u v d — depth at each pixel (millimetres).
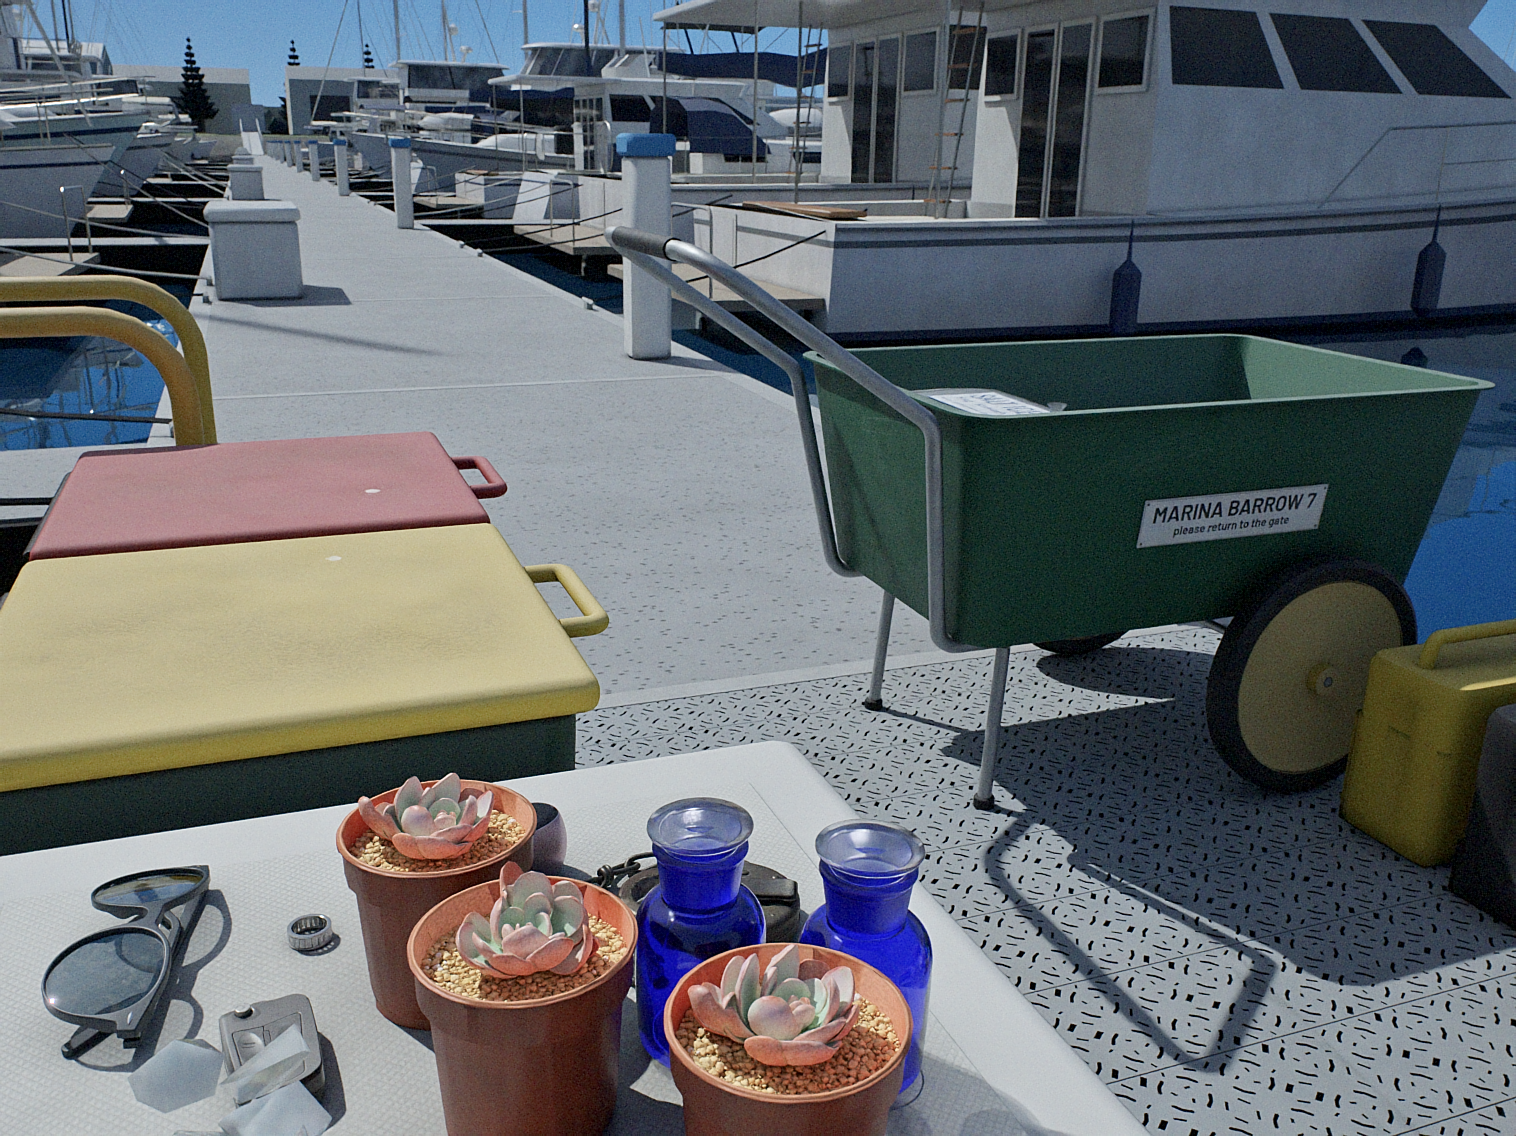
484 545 1166
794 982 471
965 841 1941
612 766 847
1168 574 1959
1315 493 1993
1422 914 1772
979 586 1857
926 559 1964
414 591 1043
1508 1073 1465
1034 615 1899
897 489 2008
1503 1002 1589
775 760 856
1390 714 1910
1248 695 2017
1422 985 1622
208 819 820
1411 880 1855
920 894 706
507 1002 469
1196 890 1821
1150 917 1755
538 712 870
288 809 837
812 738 2281
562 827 702
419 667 892
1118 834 1968
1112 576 1921
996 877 1845
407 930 566
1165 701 2451
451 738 861
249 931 657
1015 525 1818
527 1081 486
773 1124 428
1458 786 1850
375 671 884
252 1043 549
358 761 843
